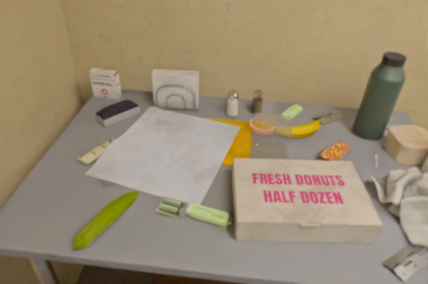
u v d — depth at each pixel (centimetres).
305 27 108.9
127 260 69.4
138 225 76.5
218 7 108.2
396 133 97.7
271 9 106.8
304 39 111.2
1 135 90.5
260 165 84.6
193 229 76.1
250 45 114.4
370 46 110.2
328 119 112.8
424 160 95.6
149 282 139.0
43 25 104.6
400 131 98.6
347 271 68.8
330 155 93.7
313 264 69.9
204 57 118.7
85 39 119.5
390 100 96.3
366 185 89.0
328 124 111.5
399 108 122.0
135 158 94.5
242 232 72.2
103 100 119.5
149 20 113.1
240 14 108.7
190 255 70.7
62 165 91.8
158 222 77.3
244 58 117.3
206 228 76.4
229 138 103.0
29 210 79.0
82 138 101.6
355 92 120.3
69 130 104.6
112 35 117.6
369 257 71.6
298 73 118.4
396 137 96.2
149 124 107.7
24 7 95.1
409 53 110.2
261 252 71.8
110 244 72.3
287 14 107.2
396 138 95.8
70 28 117.8
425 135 97.4
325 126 110.5
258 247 72.8
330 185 79.6
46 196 82.7
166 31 114.7
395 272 68.2
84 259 69.7
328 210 73.4
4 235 73.3
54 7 109.6
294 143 102.7
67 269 134.9
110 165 92.0
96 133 103.8
